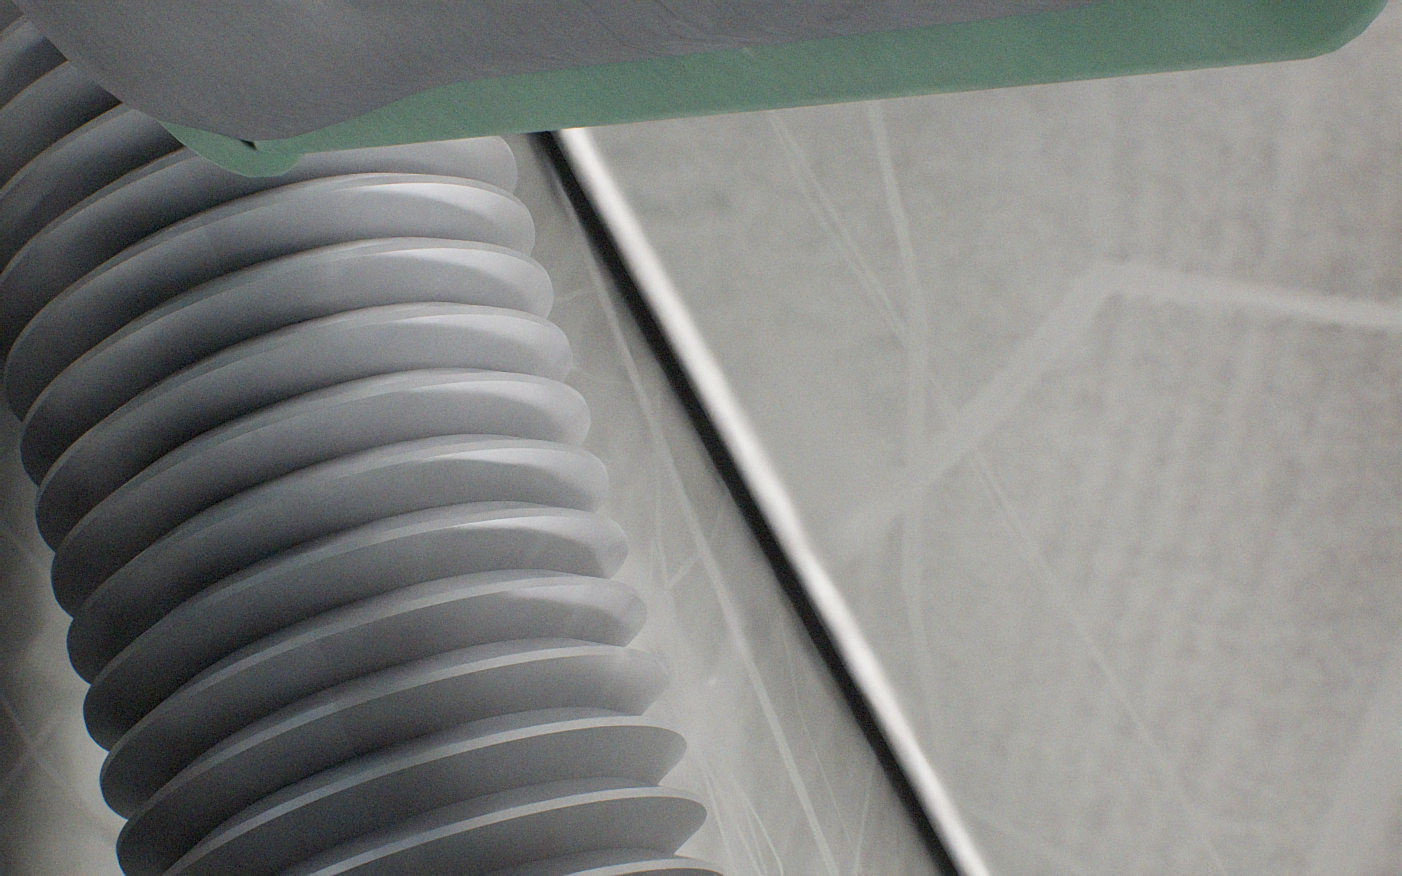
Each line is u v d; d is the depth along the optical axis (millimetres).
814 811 189
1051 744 193
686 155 180
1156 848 195
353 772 119
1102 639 189
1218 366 179
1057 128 175
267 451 123
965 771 195
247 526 122
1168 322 179
